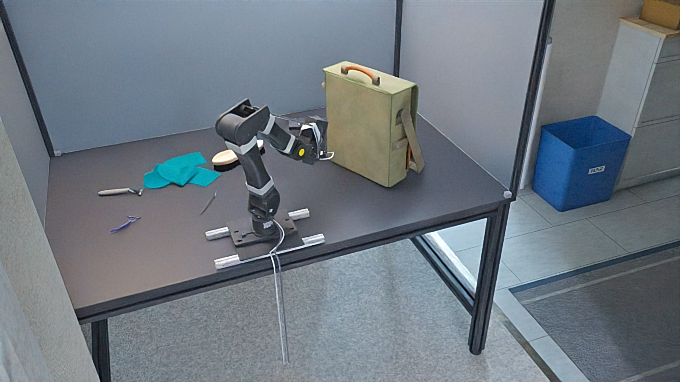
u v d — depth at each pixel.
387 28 2.386
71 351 0.591
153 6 2.009
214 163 2.011
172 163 2.072
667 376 2.184
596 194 3.106
